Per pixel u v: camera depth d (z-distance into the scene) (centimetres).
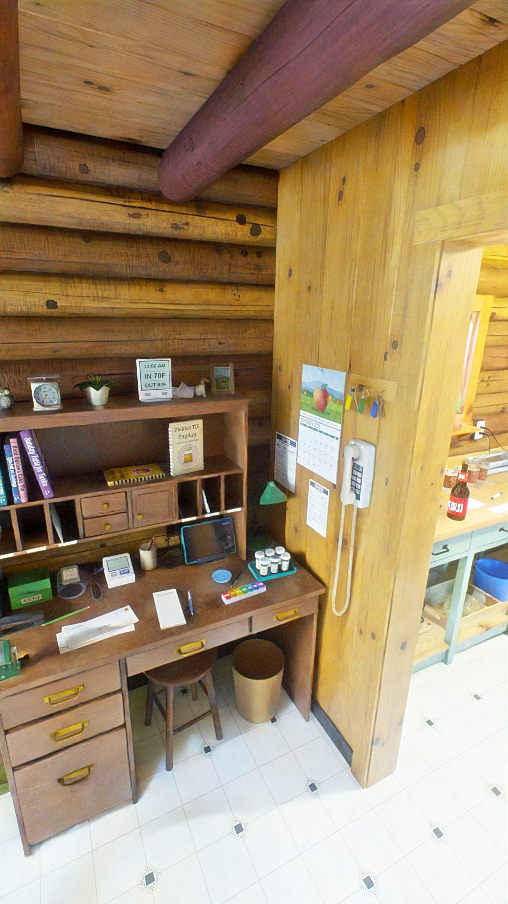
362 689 165.0
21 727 135.0
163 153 154.7
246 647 212.1
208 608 163.4
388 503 139.0
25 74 108.0
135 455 181.6
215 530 195.6
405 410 127.4
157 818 162.8
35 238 146.3
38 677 131.7
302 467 187.1
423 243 114.5
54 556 180.0
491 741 194.4
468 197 103.3
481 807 168.4
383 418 138.4
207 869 148.3
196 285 176.0
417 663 225.5
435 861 151.6
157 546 201.8
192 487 182.3
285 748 189.4
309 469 180.9
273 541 212.5
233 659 203.7
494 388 278.7
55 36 93.0
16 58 82.3
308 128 135.6
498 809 167.9
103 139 148.6
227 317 187.0
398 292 126.3
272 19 83.5
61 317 158.2
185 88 113.4
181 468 174.4
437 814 165.7
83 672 138.3
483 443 290.0
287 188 171.0
